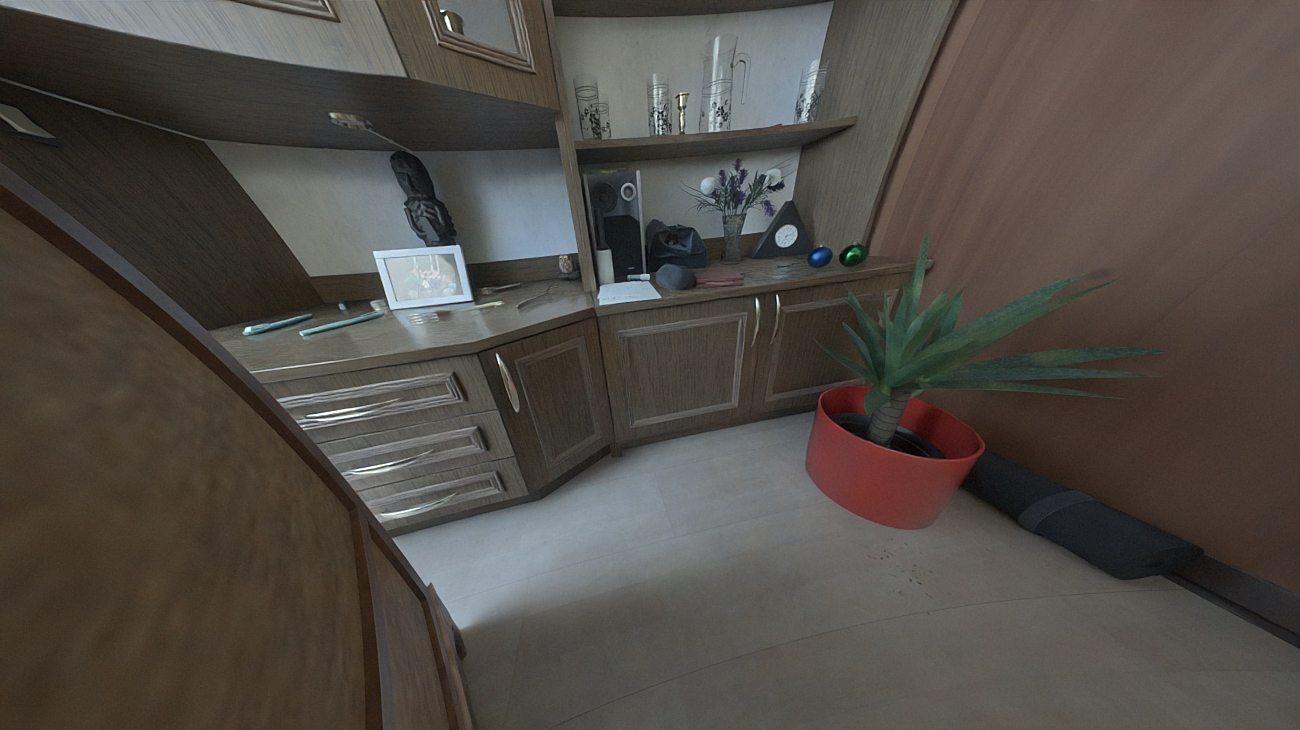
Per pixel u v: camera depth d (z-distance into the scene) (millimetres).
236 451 215
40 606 105
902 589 543
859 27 827
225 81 526
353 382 485
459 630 536
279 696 153
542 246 1007
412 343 507
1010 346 659
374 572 293
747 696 443
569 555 629
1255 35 482
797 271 771
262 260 824
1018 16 625
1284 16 473
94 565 118
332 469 338
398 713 244
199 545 152
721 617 516
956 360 543
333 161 828
